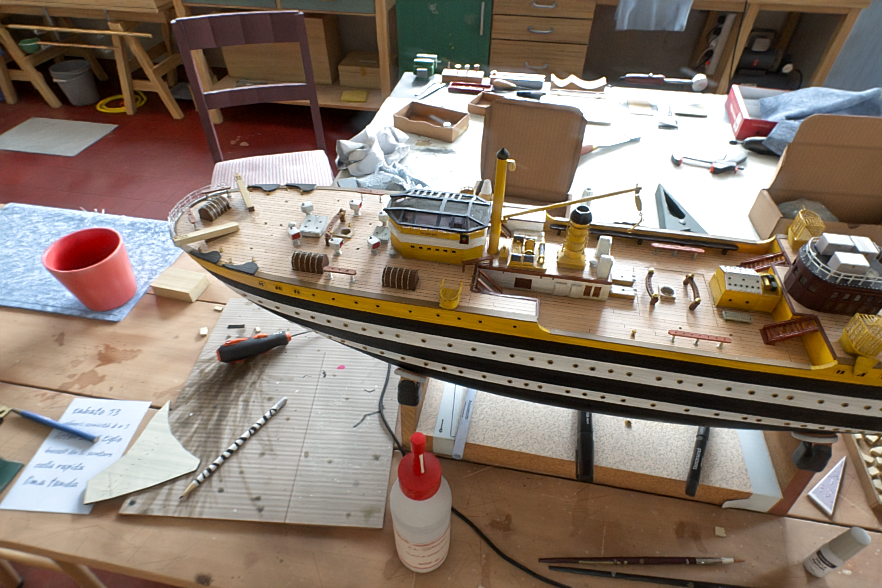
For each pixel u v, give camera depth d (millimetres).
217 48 3309
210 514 555
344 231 550
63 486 581
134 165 2654
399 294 476
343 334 535
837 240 458
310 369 701
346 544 536
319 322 527
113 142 2839
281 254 519
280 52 2925
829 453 499
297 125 3007
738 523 554
